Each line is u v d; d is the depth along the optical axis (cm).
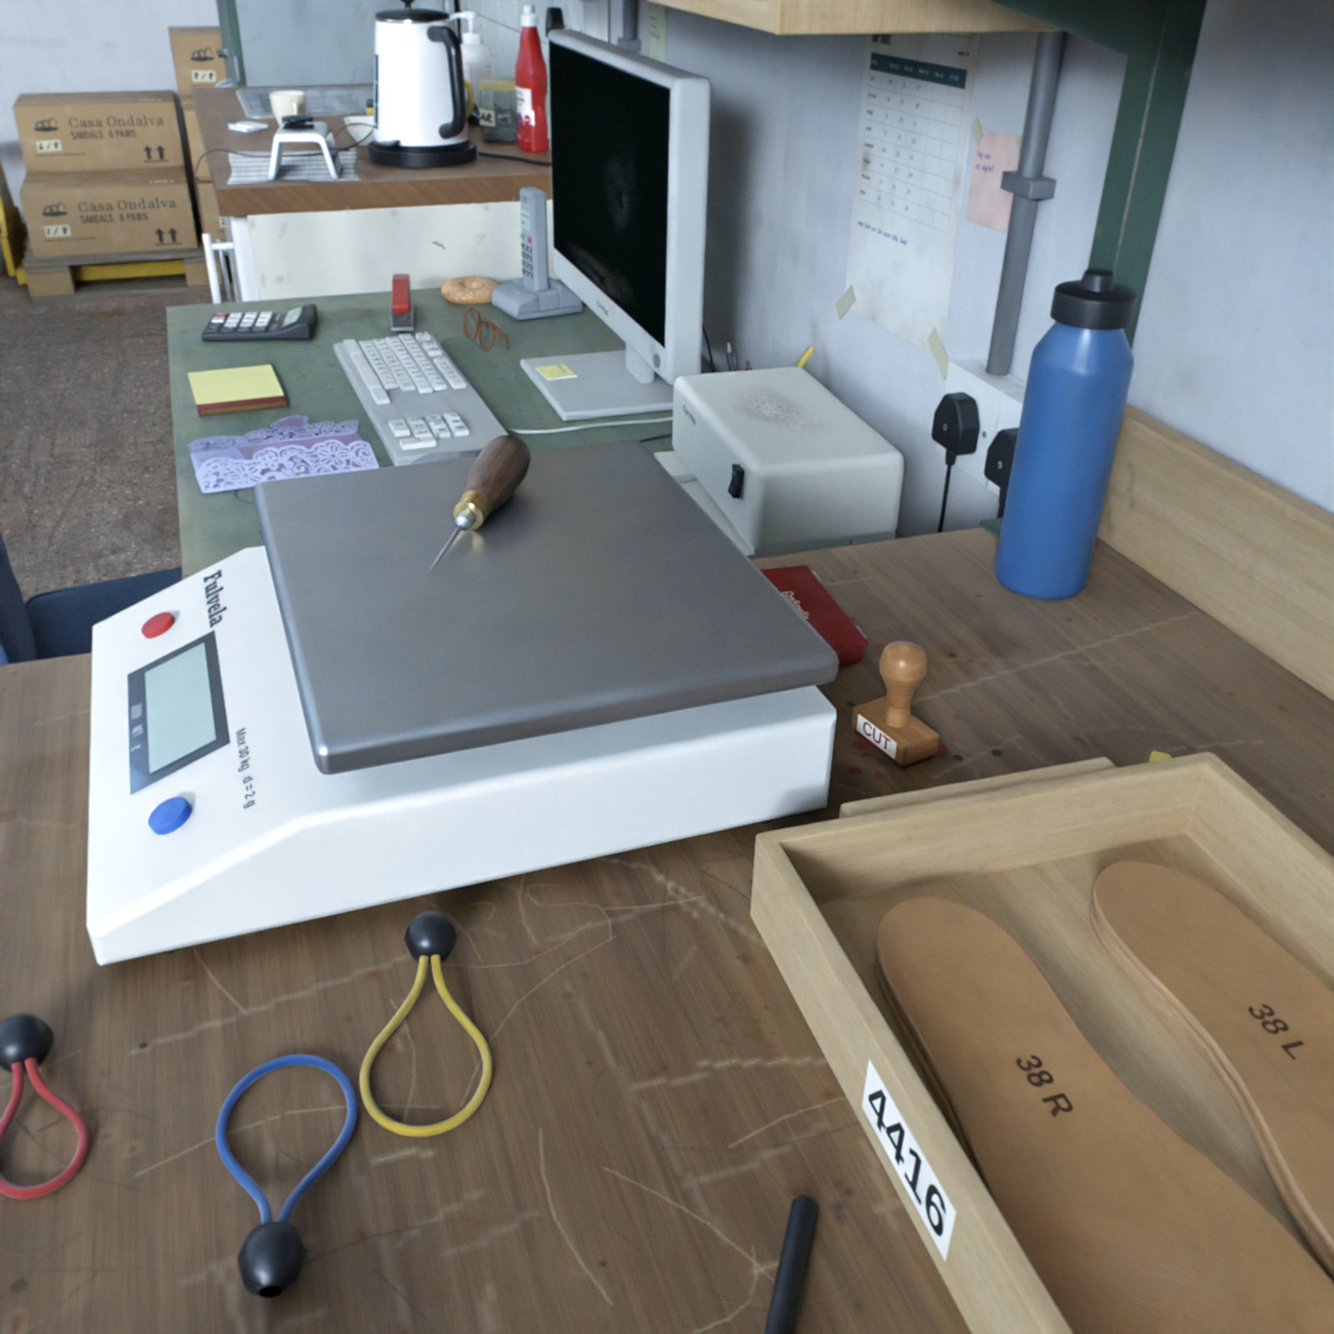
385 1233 47.0
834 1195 48.7
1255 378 85.8
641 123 137.5
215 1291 45.0
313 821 56.7
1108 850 65.7
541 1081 53.1
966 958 56.4
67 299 455.3
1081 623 87.1
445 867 60.4
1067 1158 47.6
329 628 62.7
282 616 64.6
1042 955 59.1
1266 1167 48.9
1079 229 100.5
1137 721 76.9
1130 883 61.5
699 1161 49.9
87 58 491.6
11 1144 50.0
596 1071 53.6
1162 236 92.0
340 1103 52.0
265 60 286.4
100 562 283.9
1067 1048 52.1
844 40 130.7
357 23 288.6
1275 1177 48.2
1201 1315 42.4
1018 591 90.2
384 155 208.7
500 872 61.7
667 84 128.8
